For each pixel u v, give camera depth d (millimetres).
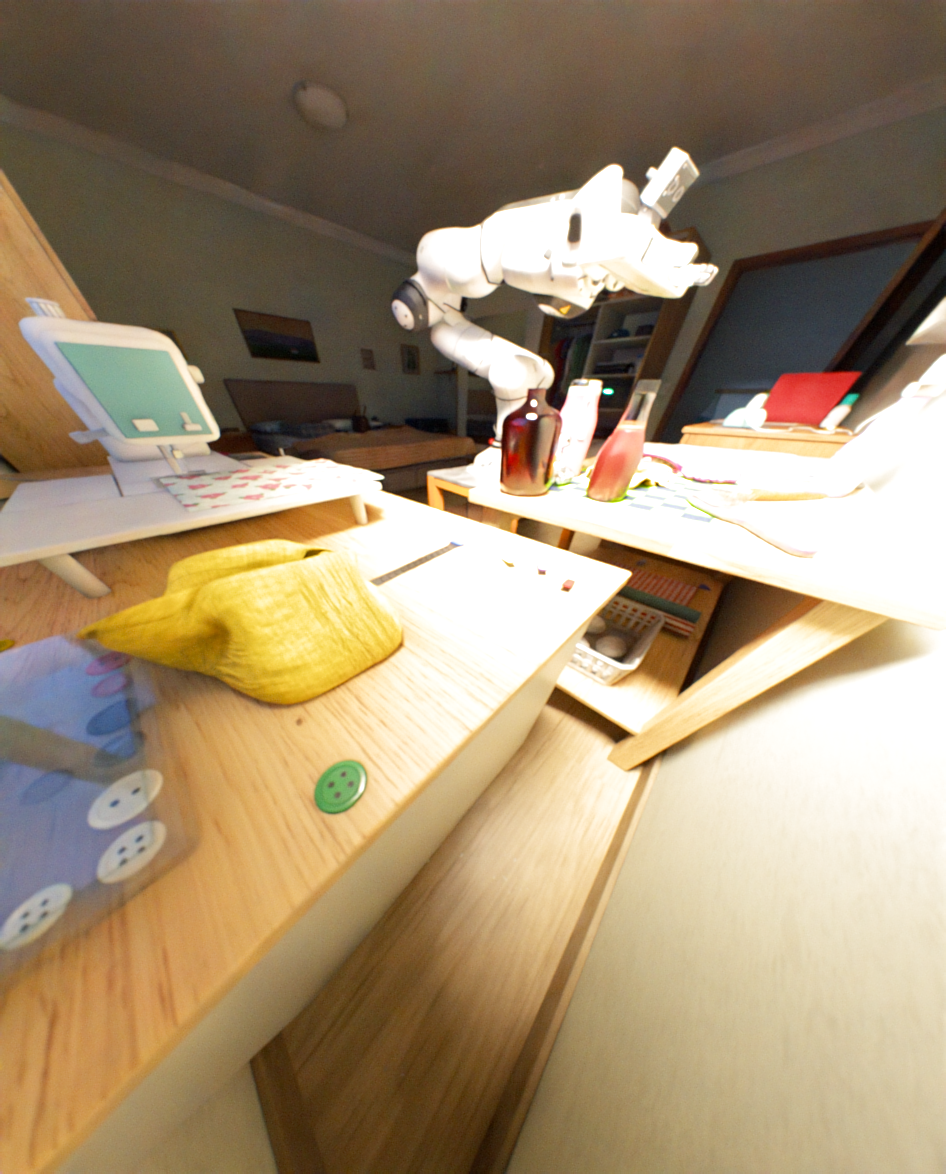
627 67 1448
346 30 1318
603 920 463
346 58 1427
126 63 1463
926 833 195
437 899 530
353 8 1243
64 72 1508
